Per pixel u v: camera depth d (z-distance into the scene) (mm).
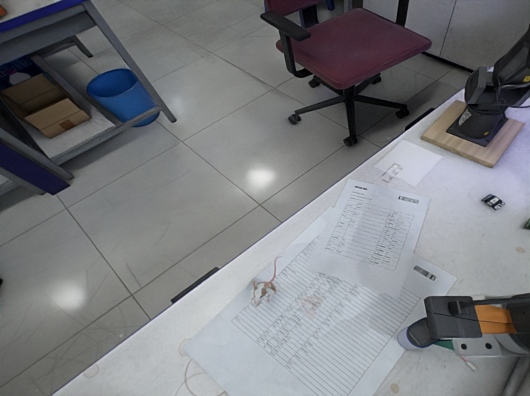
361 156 1614
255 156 1669
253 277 564
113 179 1657
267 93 1944
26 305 1313
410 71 1957
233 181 1589
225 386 473
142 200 1566
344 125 1745
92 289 1328
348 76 1254
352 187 653
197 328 523
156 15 2608
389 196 634
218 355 497
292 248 589
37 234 1502
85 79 2178
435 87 1859
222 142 1744
